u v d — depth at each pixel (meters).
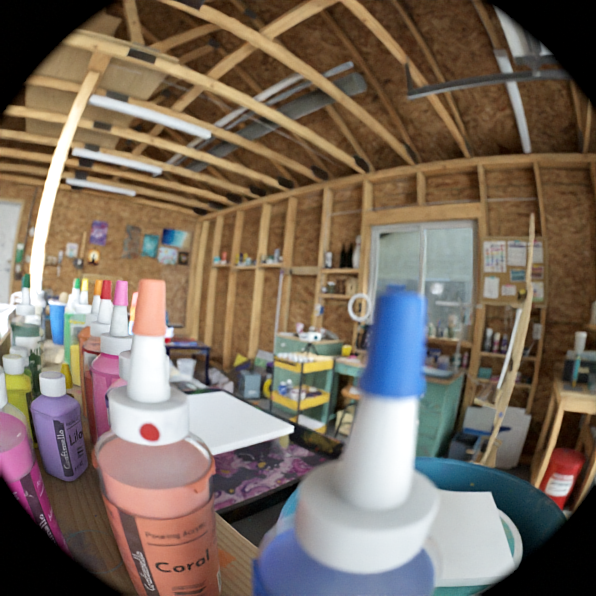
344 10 1.706
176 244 5.588
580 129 1.428
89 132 2.331
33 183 3.271
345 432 2.719
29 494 0.071
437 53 1.767
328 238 3.666
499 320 2.294
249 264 4.612
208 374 3.734
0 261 3.167
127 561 0.082
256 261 4.454
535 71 0.821
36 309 0.539
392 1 1.426
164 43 1.449
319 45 2.136
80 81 1.487
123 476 0.088
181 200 4.786
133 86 1.739
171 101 3.267
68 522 0.133
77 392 0.399
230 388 3.572
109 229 4.594
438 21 1.479
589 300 1.691
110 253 4.651
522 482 0.345
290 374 3.186
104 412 0.202
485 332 2.302
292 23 1.233
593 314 1.367
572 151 1.780
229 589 0.122
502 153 2.327
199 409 0.721
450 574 0.194
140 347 0.101
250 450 0.678
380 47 1.947
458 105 2.140
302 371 2.262
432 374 2.064
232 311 4.906
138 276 5.082
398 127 2.612
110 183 3.843
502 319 2.275
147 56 1.390
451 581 0.187
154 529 0.082
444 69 1.878
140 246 5.069
